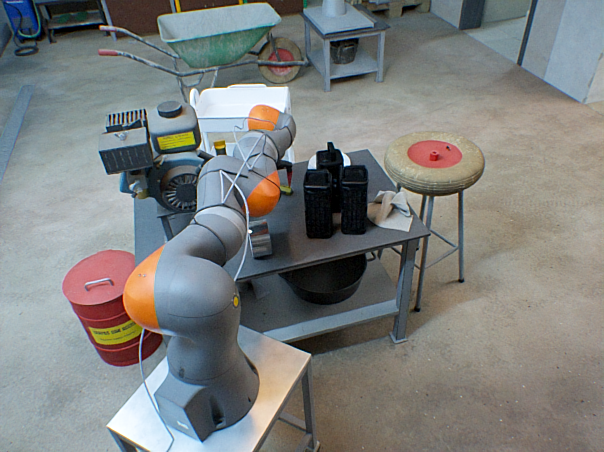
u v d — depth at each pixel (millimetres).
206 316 983
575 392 1879
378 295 2037
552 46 3788
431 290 2308
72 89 4316
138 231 1778
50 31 5515
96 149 3492
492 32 4824
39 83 4453
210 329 1004
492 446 1738
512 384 1917
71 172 3275
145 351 2071
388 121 3578
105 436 1844
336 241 1679
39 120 3886
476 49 4520
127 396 1967
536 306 2203
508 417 1816
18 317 2320
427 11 5393
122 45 5113
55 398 1979
